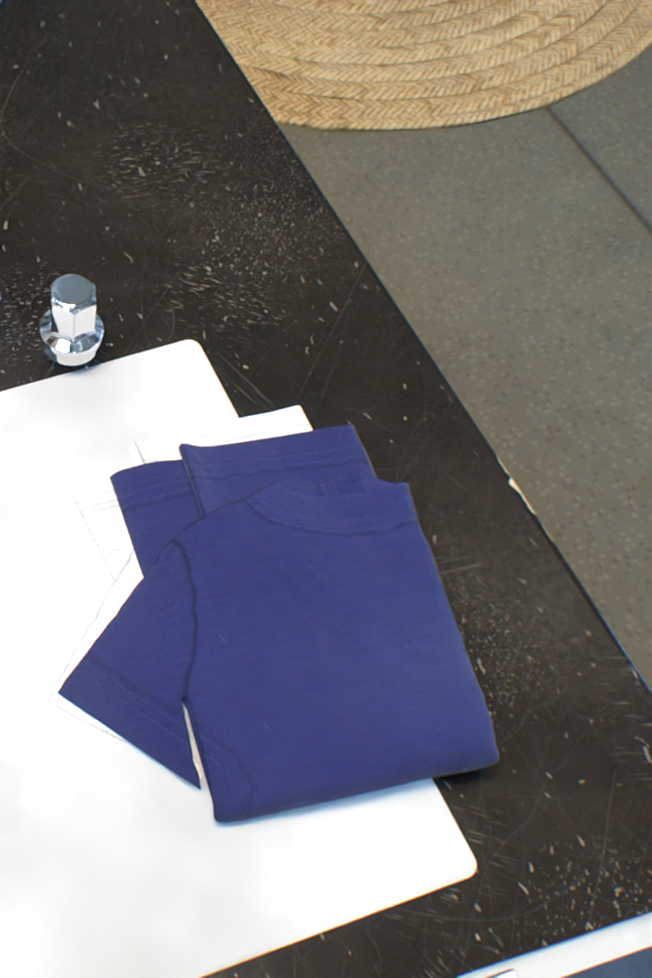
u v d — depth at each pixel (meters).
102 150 0.738
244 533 0.572
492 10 2.018
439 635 0.542
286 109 1.898
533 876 0.505
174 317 0.667
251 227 0.702
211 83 0.769
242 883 0.503
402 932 0.494
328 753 0.512
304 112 1.895
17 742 0.537
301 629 0.546
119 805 0.521
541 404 1.601
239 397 0.638
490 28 1.998
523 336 1.662
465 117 1.880
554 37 1.980
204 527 0.573
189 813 0.519
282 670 0.535
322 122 1.879
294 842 0.512
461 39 1.982
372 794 0.523
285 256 0.690
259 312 0.668
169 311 0.669
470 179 1.824
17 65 0.780
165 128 0.747
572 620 0.567
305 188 0.719
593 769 0.529
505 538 0.591
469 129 1.881
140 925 0.495
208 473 0.596
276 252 0.692
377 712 0.521
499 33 1.986
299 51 1.967
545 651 0.559
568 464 1.550
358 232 1.768
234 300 0.673
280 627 0.546
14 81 0.772
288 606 0.552
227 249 0.694
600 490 1.529
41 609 0.571
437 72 1.936
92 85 0.769
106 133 0.746
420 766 0.509
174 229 0.702
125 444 0.621
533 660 0.557
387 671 0.533
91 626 0.564
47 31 0.798
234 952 0.489
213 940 0.491
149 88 0.767
